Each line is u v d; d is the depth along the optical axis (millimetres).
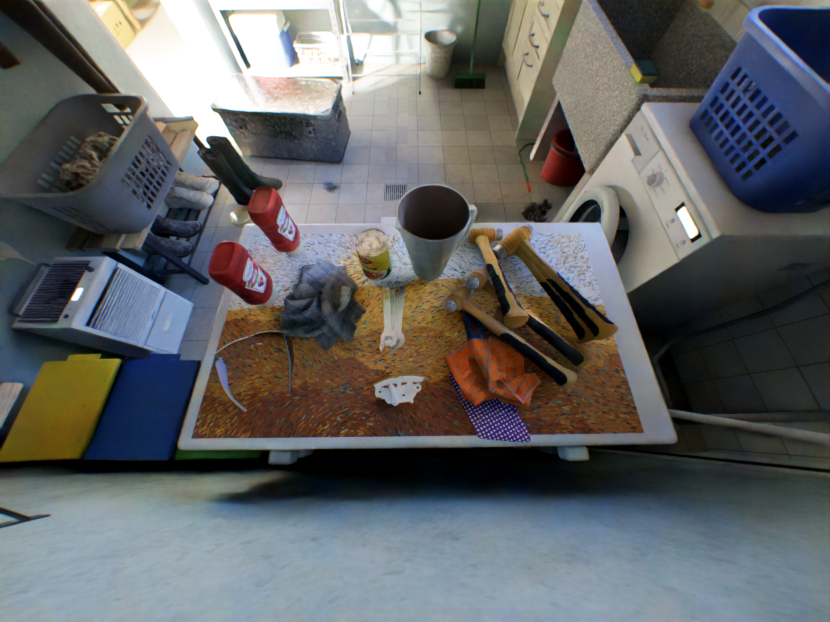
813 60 782
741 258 822
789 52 617
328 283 645
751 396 1104
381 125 2206
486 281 589
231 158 1666
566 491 590
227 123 1822
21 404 1044
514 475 780
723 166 793
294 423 527
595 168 1279
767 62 667
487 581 257
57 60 1156
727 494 544
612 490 592
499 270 575
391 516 444
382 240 581
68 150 1195
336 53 2456
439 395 550
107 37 1350
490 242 702
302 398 546
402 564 291
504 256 631
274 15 2079
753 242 749
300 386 555
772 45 641
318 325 587
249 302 567
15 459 867
